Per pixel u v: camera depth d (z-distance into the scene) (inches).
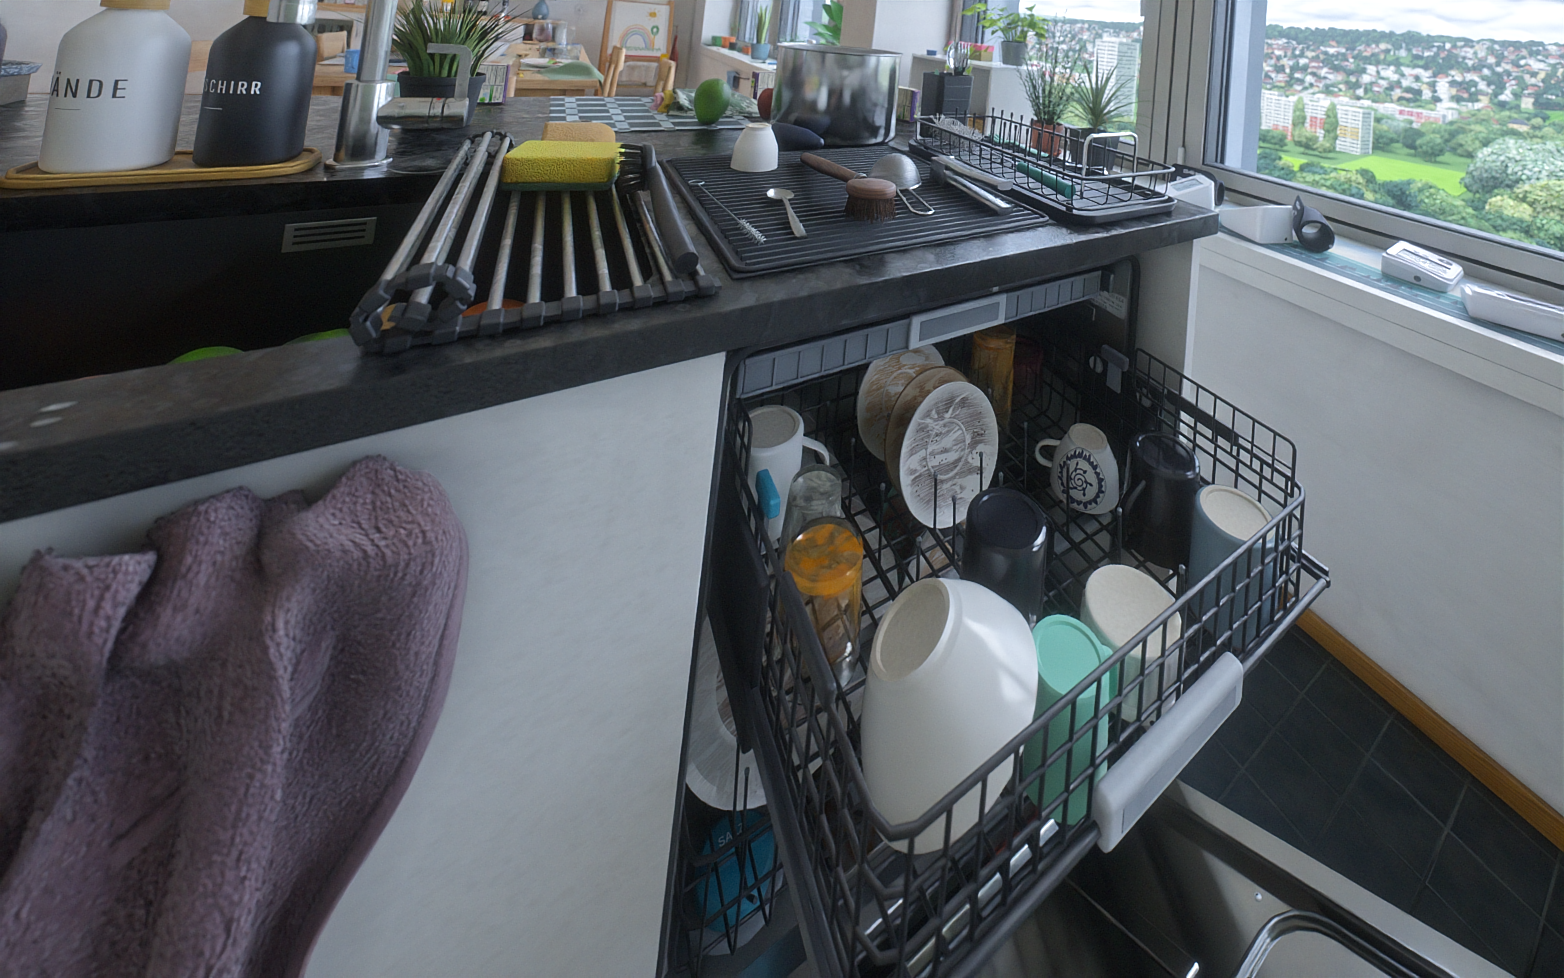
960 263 20.69
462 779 13.26
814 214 23.80
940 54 111.98
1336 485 43.34
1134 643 16.21
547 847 14.21
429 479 12.15
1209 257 52.41
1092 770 15.26
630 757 15.24
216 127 22.28
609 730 14.95
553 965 14.31
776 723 16.33
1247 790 33.86
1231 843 23.36
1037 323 36.87
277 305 22.34
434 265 13.54
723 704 24.91
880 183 23.55
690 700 18.51
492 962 13.62
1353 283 43.70
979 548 20.42
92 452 9.91
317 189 22.91
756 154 29.10
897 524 34.40
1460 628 37.08
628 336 14.59
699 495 16.15
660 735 15.65
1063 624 18.40
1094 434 28.56
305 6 18.14
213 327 21.41
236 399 11.08
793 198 25.46
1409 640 39.03
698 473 16.13
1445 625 37.66
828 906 13.28
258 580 10.24
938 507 25.25
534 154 23.35
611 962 15.04
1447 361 38.38
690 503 16.02
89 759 9.24
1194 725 16.62
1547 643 34.01
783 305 16.90
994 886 24.09
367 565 10.90
